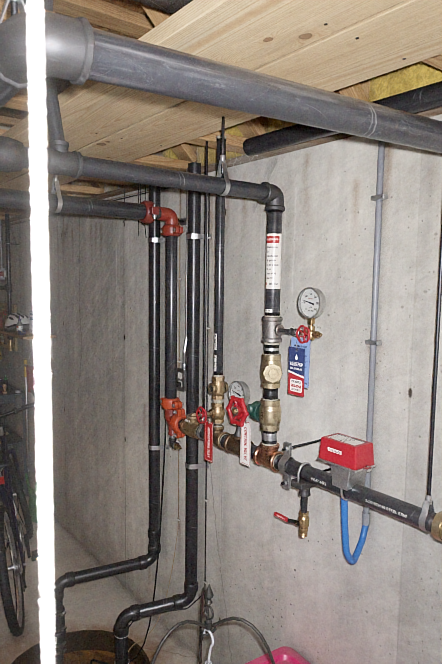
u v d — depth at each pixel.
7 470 3.365
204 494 2.529
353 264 1.780
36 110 0.119
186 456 2.488
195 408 2.453
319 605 1.980
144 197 2.826
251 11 0.950
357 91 1.722
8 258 4.384
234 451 1.916
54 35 0.627
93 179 2.799
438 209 1.535
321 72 1.223
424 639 1.641
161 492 2.842
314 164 1.892
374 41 1.062
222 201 1.936
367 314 1.746
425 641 1.639
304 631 2.049
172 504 2.760
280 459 1.740
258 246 2.144
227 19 0.980
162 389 2.781
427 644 1.634
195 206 2.360
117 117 1.585
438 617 1.600
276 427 1.777
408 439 1.650
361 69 1.203
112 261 3.153
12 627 2.578
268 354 1.756
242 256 2.225
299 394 1.684
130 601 3.093
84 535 3.692
